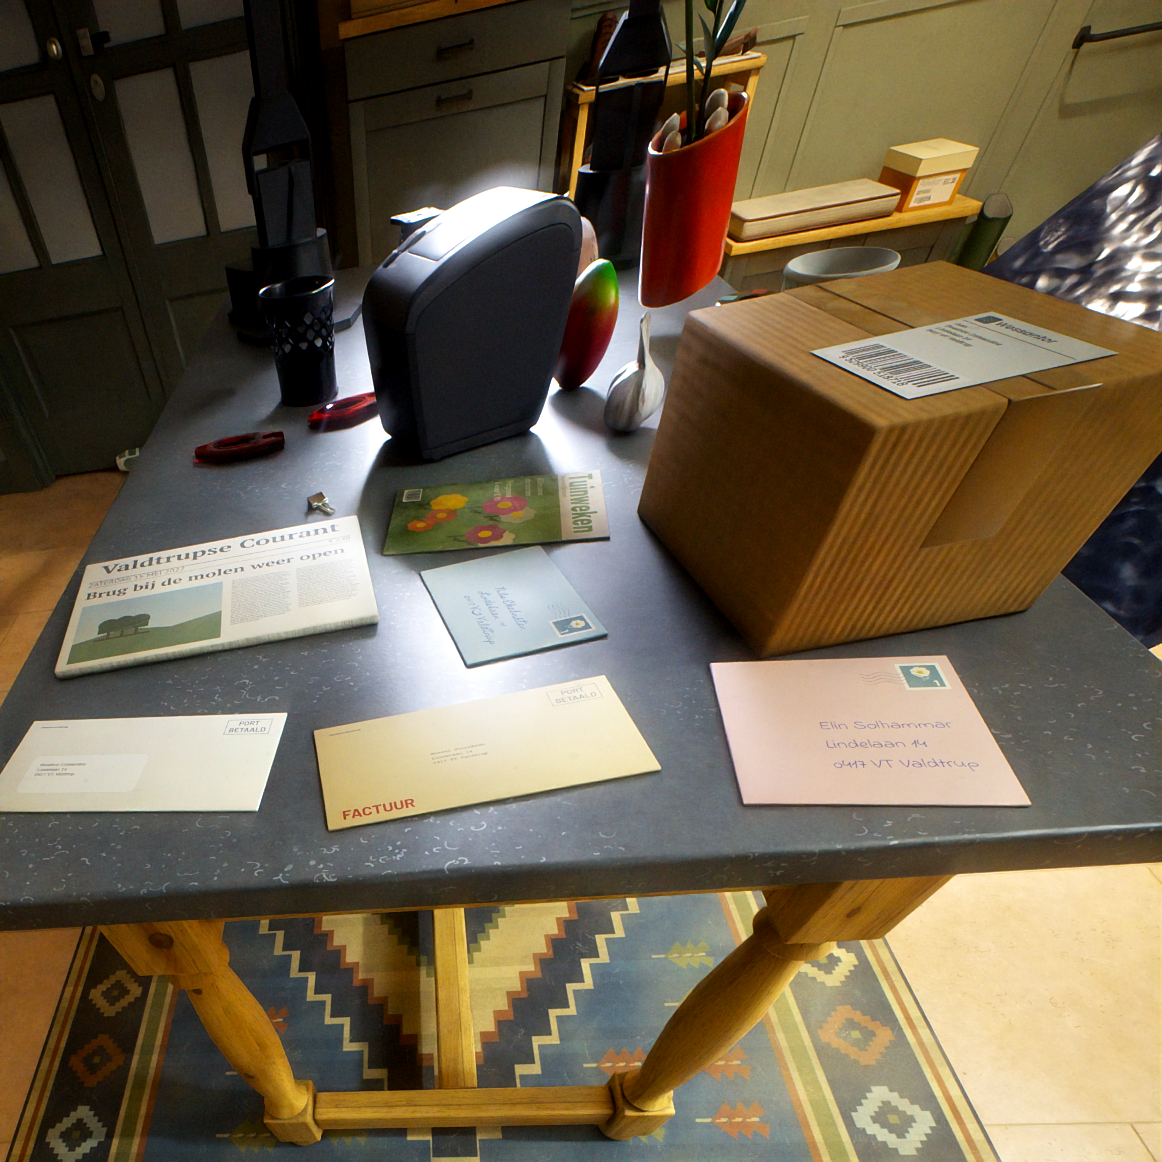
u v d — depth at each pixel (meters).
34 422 2.785
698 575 0.423
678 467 0.426
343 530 0.520
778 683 0.361
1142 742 0.308
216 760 0.386
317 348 0.677
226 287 2.412
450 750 0.364
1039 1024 1.032
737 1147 0.982
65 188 2.214
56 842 0.367
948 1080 0.997
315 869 0.330
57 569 2.435
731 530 0.383
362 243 2.088
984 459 0.295
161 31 1.941
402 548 0.503
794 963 0.527
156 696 0.436
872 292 0.369
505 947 1.235
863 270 0.424
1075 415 0.283
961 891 1.184
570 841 0.319
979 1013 1.054
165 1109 1.138
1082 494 0.314
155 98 2.048
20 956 1.386
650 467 0.460
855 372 0.310
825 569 0.332
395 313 0.509
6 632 2.208
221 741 0.396
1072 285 1.123
